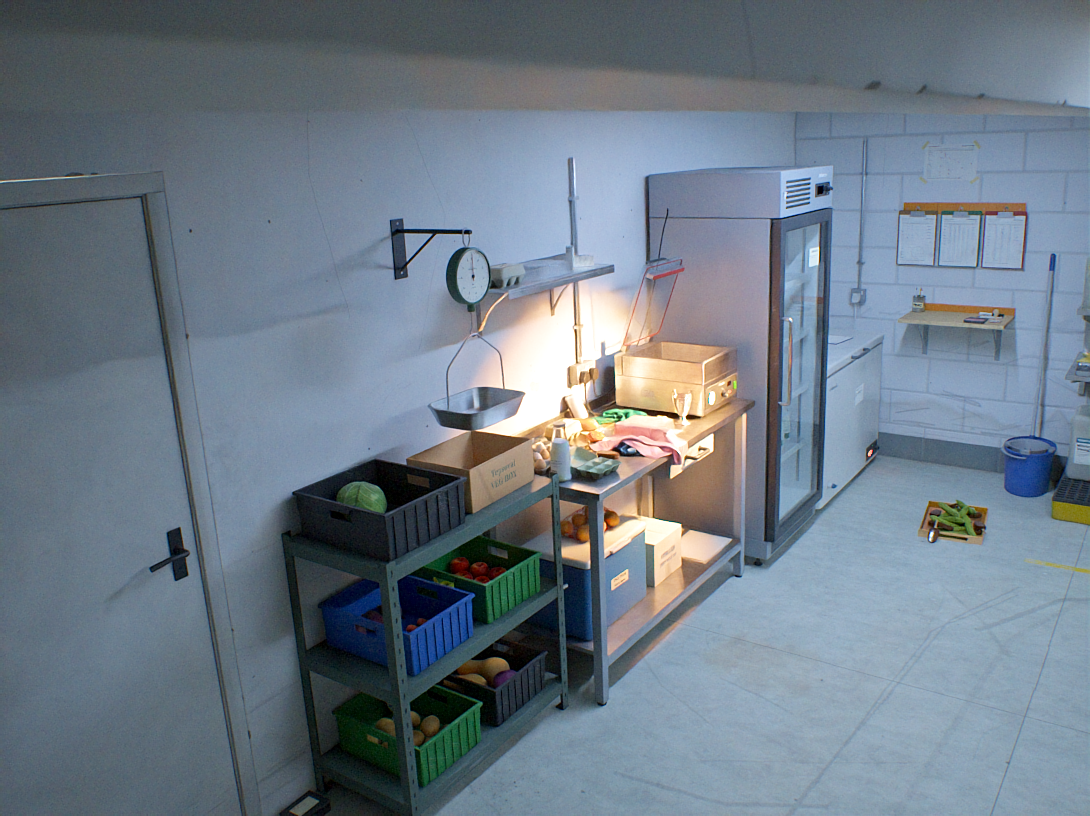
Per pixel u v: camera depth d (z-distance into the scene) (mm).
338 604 3074
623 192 4306
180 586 2633
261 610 2865
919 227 5609
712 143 4989
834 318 6088
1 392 2165
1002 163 5293
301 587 2988
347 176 2937
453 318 3437
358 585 3142
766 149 5586
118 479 2438
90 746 2458
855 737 3286
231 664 2792
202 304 2566
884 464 5968
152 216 2412
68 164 2214
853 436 5524
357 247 3009
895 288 5816
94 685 2448
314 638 3061
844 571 4542
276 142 2700
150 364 2474
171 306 2487
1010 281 5425
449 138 3301
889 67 656
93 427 2364
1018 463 5288
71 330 2286
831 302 6072
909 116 5515
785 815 2924
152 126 2379
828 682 3628
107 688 2481
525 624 3782
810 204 4379
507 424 3789
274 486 2850
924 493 5460
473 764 3102
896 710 3427
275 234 2738
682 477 4726
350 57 266
